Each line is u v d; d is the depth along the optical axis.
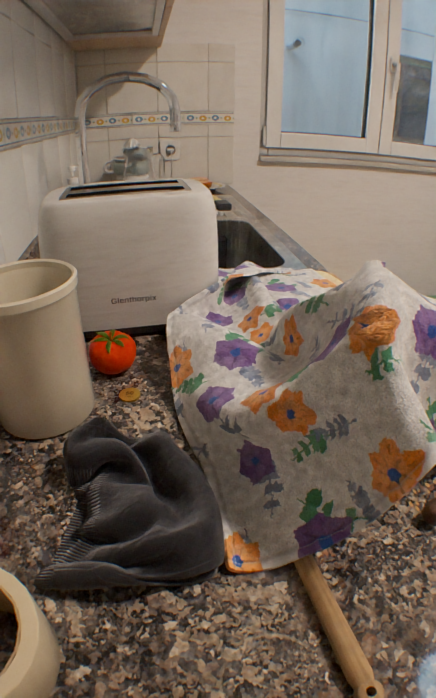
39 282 0.414
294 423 0.300
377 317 0.251
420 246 1.973
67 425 0.398
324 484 0.292
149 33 1.099
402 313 0.270
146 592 0.263
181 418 0.417
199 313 0.563
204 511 0.279
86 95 0.735
